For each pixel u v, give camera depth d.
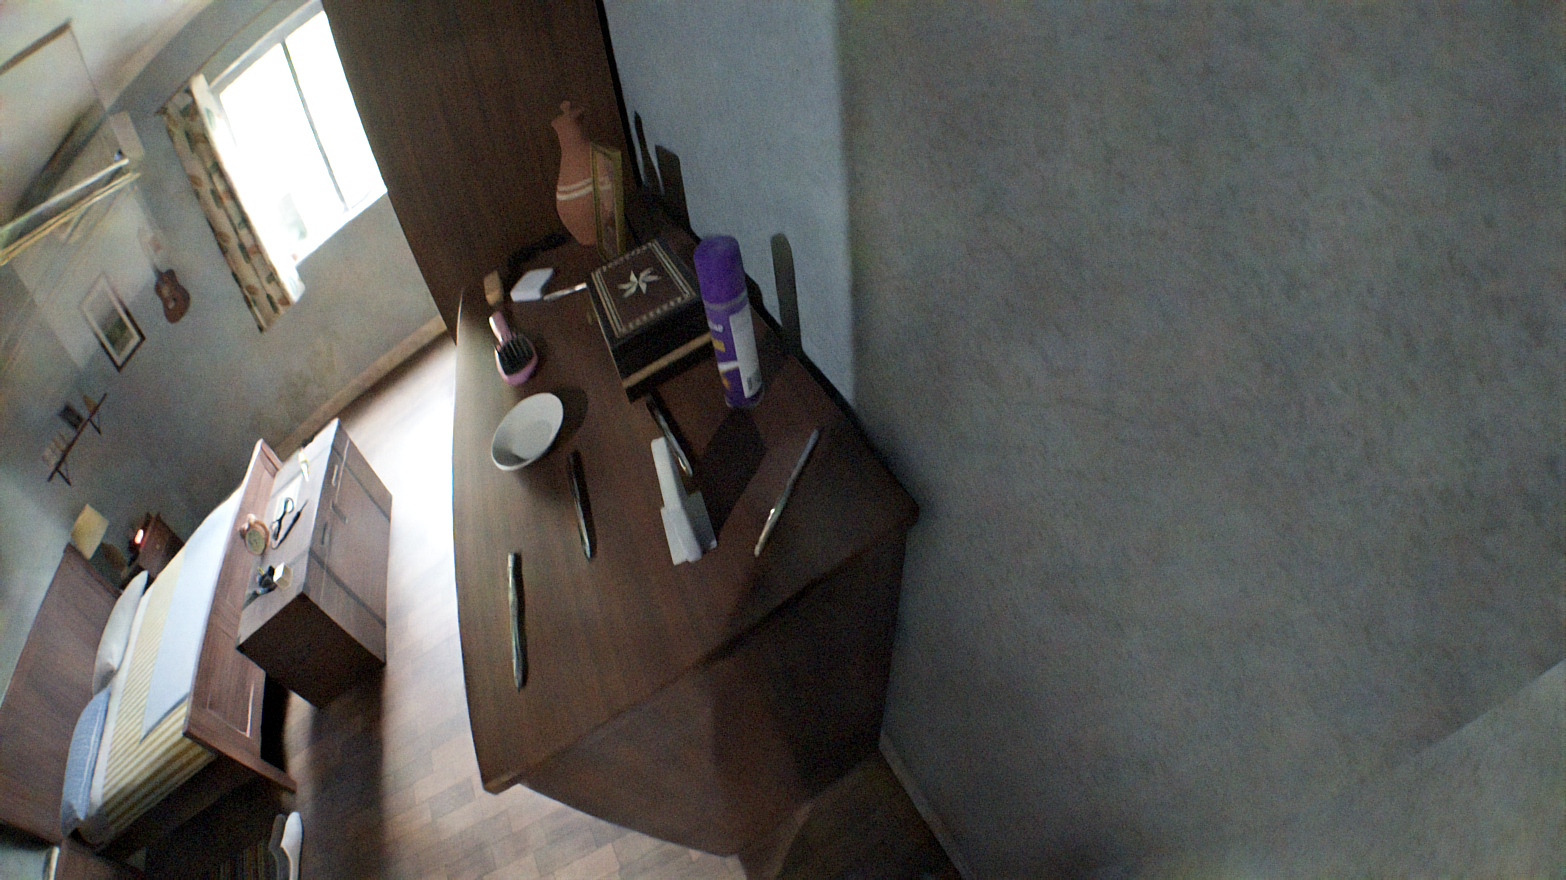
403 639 1.439
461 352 0.731
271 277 1.678
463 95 0.759
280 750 1.096
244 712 0.902
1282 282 0.127
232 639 0.967
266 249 1.587
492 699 0.373
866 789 1.114
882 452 0.544
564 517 0.493
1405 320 0.079
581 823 1.088
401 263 2.372
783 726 0.634
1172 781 0.268
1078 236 0.220
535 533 0.484
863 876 0.983
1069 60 0.176
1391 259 0.079
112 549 0.878
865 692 0.756
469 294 0.866
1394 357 0.087
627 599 0.430
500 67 0.776
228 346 1.681
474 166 0.859
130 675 0.694
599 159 0.727
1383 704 0.105
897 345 0.430
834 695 0.675
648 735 0.444
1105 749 0.342
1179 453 0.208
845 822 1.070
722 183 0.653
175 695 0.696
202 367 1.567
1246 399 0.161
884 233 0.378
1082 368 0.254
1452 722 0.066
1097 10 0.150
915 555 0.568
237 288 1.602
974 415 0.369
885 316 0.429
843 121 0.358
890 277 0.397
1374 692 0.110
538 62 0.820
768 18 0.375
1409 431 0.086
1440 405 0.071
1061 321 0.255
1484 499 0.056
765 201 0.553
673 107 0.708
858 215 0.399
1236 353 0.159
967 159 0.267
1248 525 0.176
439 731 1.232
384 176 0.732
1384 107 0.062
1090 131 0.186
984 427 0.363
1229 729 0.209
